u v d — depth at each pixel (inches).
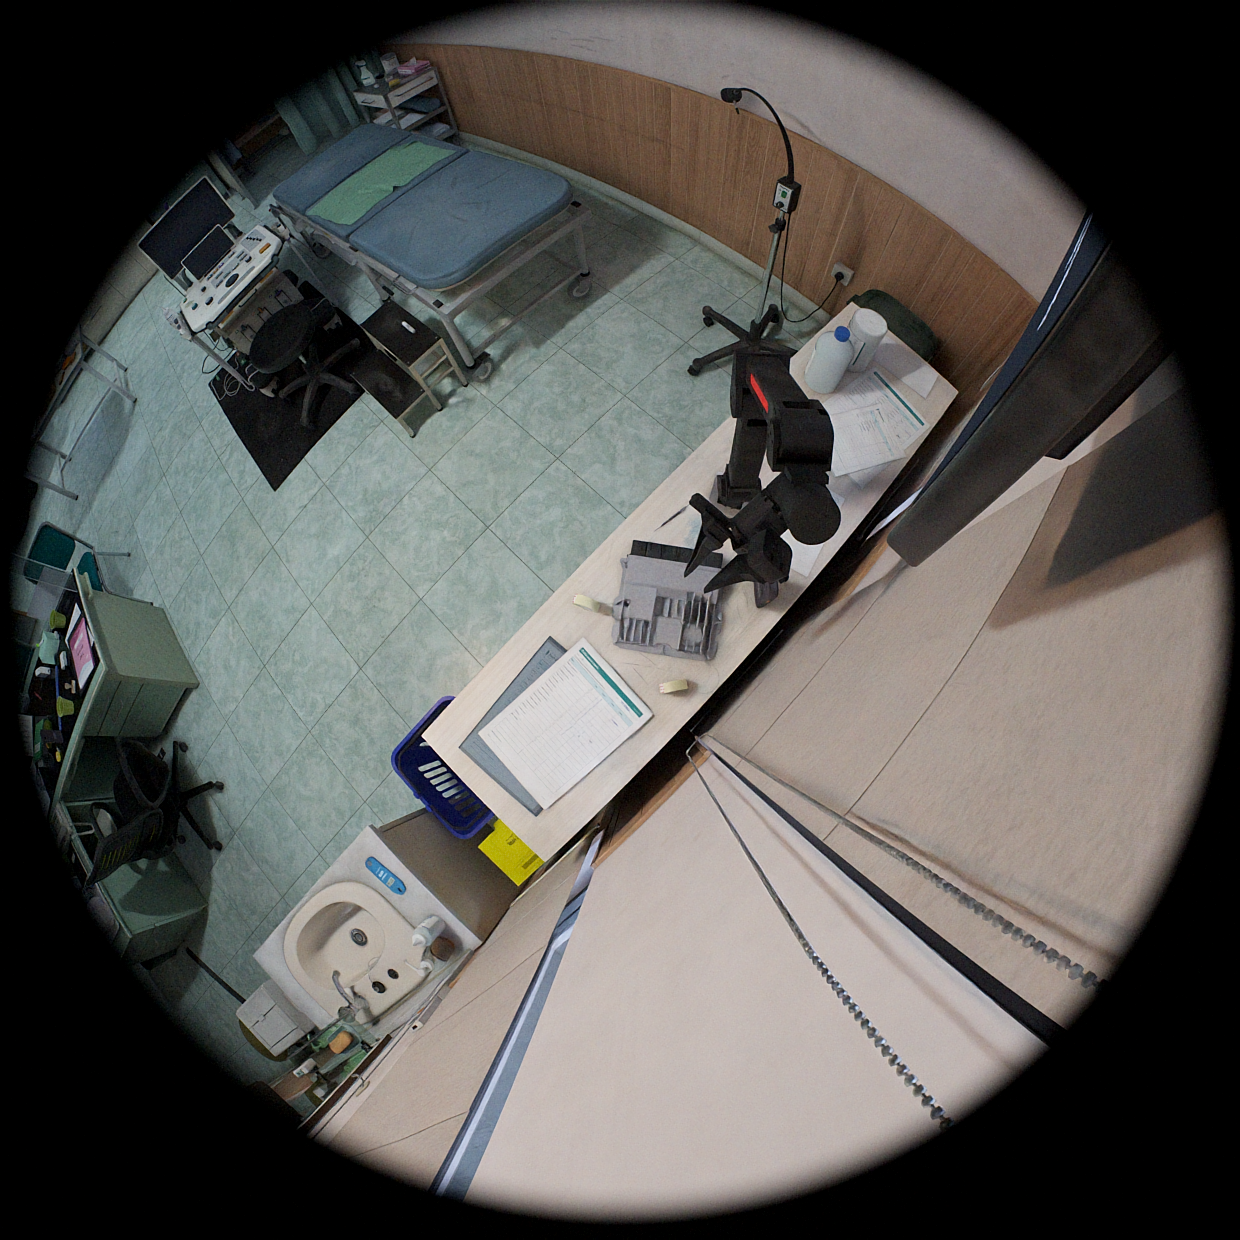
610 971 18.38
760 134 59.72
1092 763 5.39
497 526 88.60
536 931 31.55
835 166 56.55
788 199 51.70
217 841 81.67
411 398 85.00
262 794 83.64
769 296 93.40
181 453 97.05
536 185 65.88
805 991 8.62
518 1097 12.23
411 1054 22.61
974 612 14.01
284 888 80.52
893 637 20.22
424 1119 11.90
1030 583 11.54
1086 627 7.74
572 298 95.28
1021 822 6.18
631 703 44.78
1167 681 4.58
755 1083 6.87
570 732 44.70
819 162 57.82
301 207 73.13
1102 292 2.71
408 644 86.39
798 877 13.59
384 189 70.77
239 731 85.69
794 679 32.14
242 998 75.97
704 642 45.22
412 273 64.34
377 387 85.94
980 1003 4.72
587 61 61.76
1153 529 6.72
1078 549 9.84
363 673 86.06
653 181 86.93
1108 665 6.37
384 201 70.53
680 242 96.66
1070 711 6.75
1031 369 4.30
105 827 68.82
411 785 68.04
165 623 88.42
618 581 46.69
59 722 57.73
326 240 93.75
